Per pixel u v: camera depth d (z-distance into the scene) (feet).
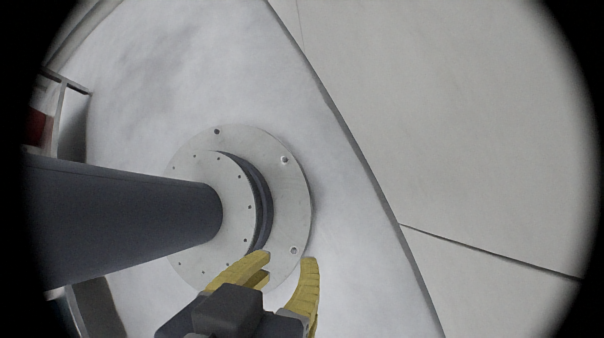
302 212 1.457
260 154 1.568
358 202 1.568
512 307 0.307
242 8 2.104
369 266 1.478
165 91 2.025
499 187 0.288
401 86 0.464
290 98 1.783
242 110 1.827
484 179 0.322
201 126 1.861
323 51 0.887
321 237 1.560
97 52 2.630
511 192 0.262
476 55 0.222
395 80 0.476
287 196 1.489
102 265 0.430
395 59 0.426
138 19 2.530
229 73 1.926
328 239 1.551
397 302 1.400
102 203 0.443
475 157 0.326
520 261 0.281
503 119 0.230
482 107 0.261
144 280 1.690
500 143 0.254
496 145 0.264
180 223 0.808
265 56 1.903
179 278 1.646
